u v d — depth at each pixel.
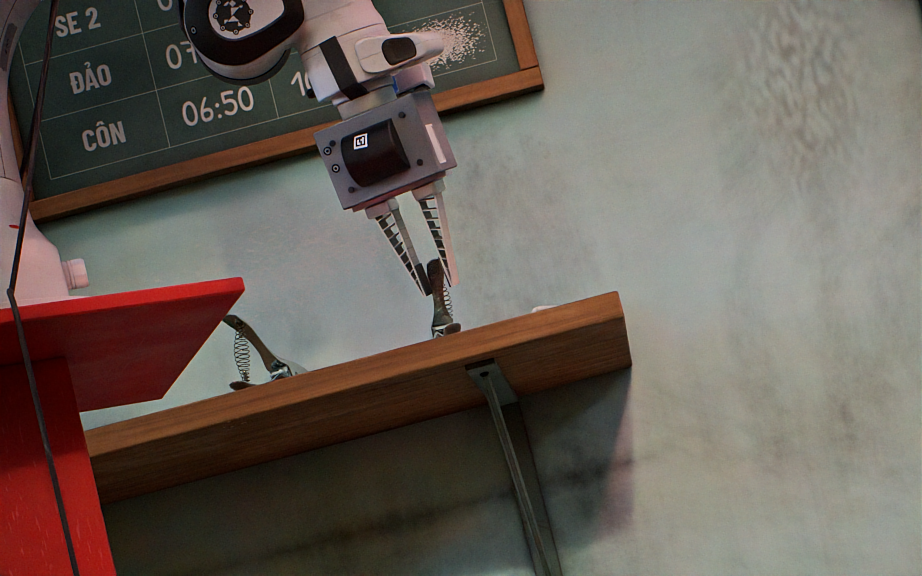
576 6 2.080
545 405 2.050
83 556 1.407
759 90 2.063
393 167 1.721
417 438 2.054
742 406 2.039
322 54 1.706
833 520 2.025
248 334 1.817
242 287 1.373
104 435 1.766
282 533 2.054
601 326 1.766
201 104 2.081
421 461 2.052
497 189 2.070
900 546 2.020
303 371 1.868
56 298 1.333
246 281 2.076
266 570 2.052
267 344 2.070
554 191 2.066
